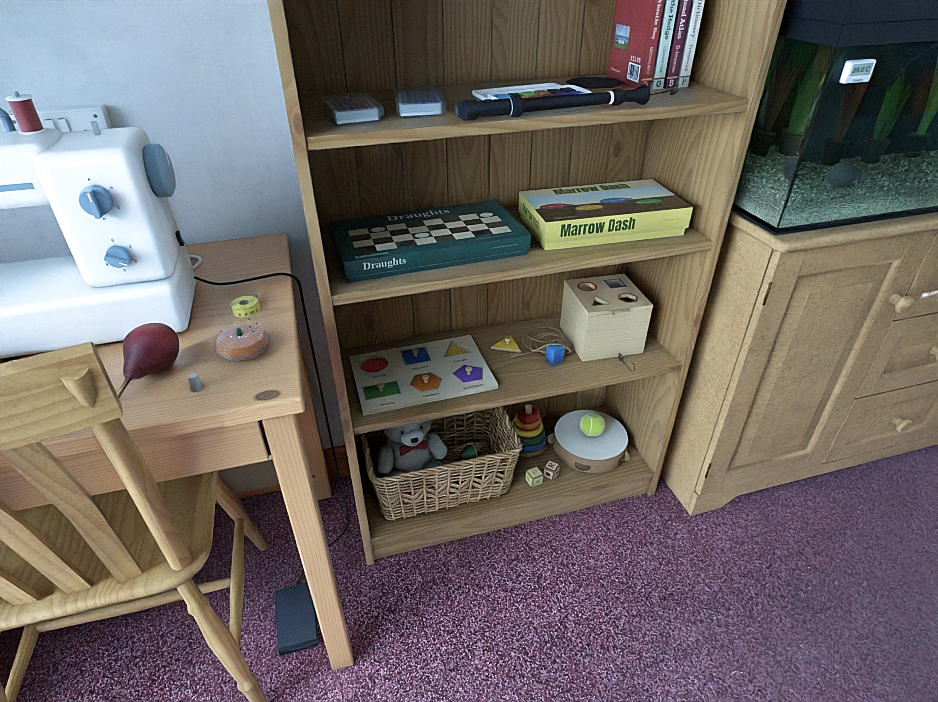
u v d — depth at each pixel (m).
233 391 0.778
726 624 1.274
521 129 0.909
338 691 1.169
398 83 1.086
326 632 1.119
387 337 1.395
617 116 0.941
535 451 1.559
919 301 1.269
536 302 1.458
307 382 1.345
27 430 0.592
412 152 1.165
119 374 0.810
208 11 0.973
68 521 0.972
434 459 1.478
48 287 0.840
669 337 1.342
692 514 1.511
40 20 0.920
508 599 1.328
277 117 1.091
